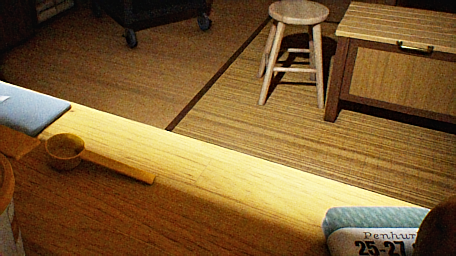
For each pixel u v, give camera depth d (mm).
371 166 1670
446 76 1613
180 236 350
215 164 424
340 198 379
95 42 2787
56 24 3088
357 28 1740
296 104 2066
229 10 3188
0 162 306
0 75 2446
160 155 440
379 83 1746
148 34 2864
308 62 2429
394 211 333
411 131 1847
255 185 397
